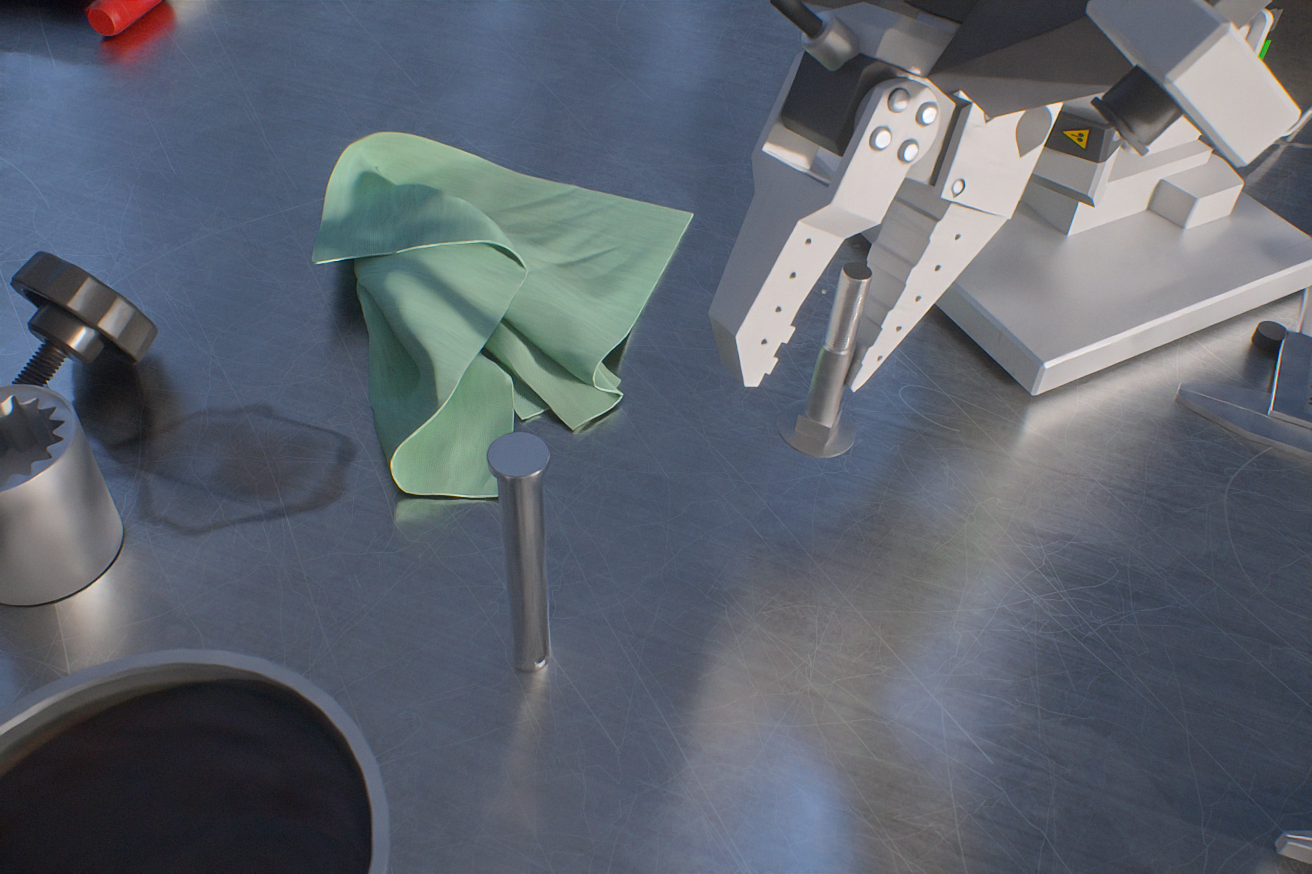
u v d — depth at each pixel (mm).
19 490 331
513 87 590
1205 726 348
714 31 640
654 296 478
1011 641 366
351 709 340
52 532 346
